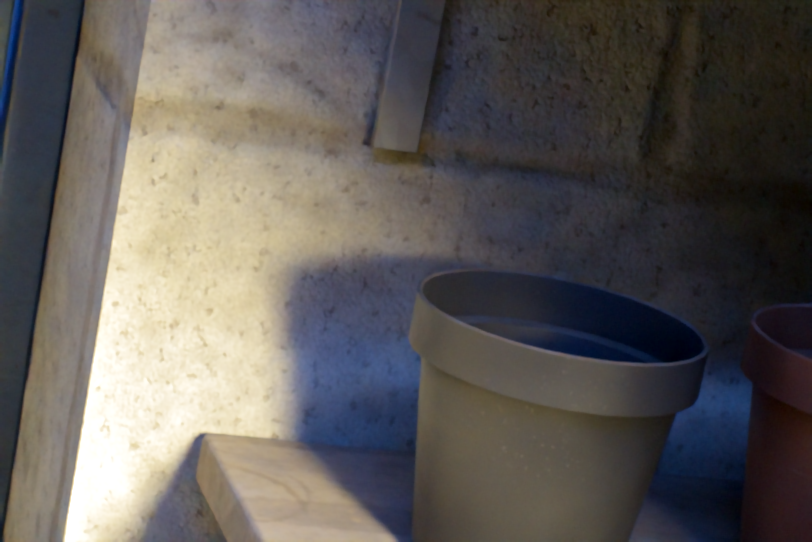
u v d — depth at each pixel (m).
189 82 0.944
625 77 0.990
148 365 0.972
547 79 0.981
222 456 0.954
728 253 1.024
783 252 1.031
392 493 0.948
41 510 1.044
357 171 0.972
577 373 0.821
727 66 1.000
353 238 0.979
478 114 0.978
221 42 0.943
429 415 0.865
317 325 0.986
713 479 1.041
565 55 0.980
